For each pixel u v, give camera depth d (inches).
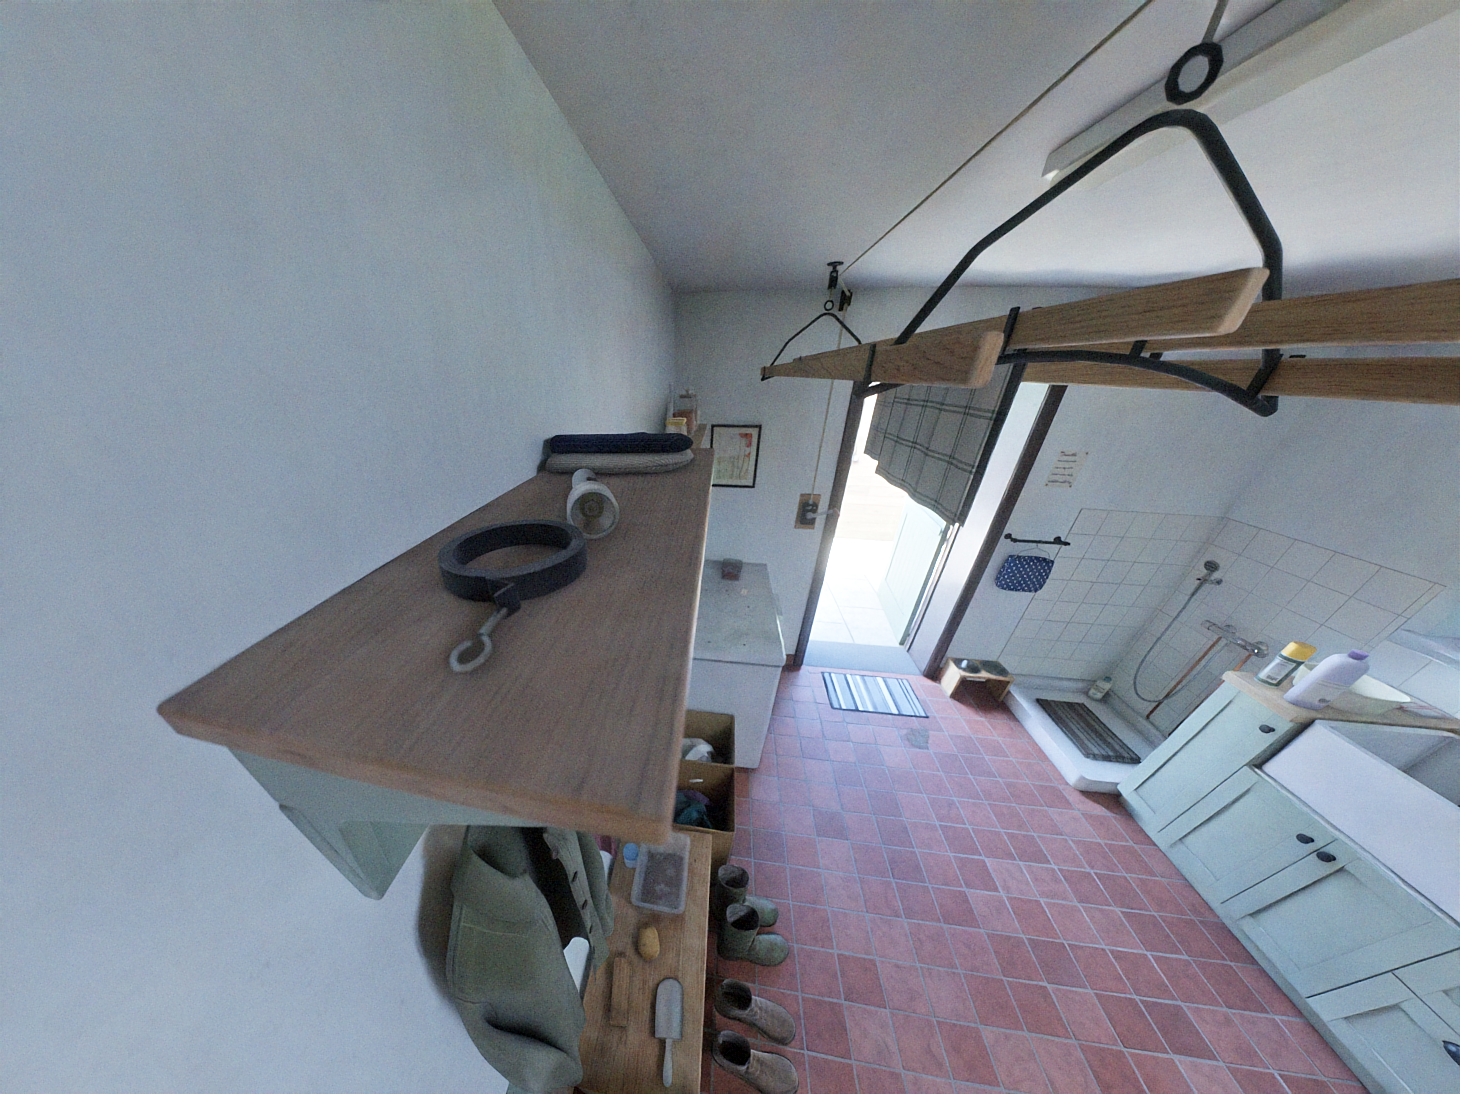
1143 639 87.35
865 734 91.43
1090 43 15.49
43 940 5.48
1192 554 77.51
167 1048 7.05
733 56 17.18
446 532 14.51
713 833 56.36
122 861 6.45
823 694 103.57
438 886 16.11
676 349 78.90
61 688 5.67
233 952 8.32
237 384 7.80
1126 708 88.27
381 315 11.20
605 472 21.38
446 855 16.60
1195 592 74.94
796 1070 44.57
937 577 103.20
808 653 118.51
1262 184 25.80
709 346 77.47
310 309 9.11
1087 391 67.88
